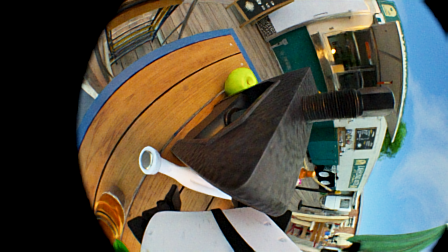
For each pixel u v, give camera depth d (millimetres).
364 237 448
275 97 82
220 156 52
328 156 2654
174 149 121
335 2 765
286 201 53
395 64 650
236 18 1103
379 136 2079
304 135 80
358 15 813
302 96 85
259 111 74
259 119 64
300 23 1235
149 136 112
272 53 1880
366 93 55
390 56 693
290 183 58
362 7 611
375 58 1167
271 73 1806
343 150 2752
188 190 160
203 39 184
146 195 86
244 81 210
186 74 167
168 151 140
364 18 795
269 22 1373
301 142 74
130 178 68
